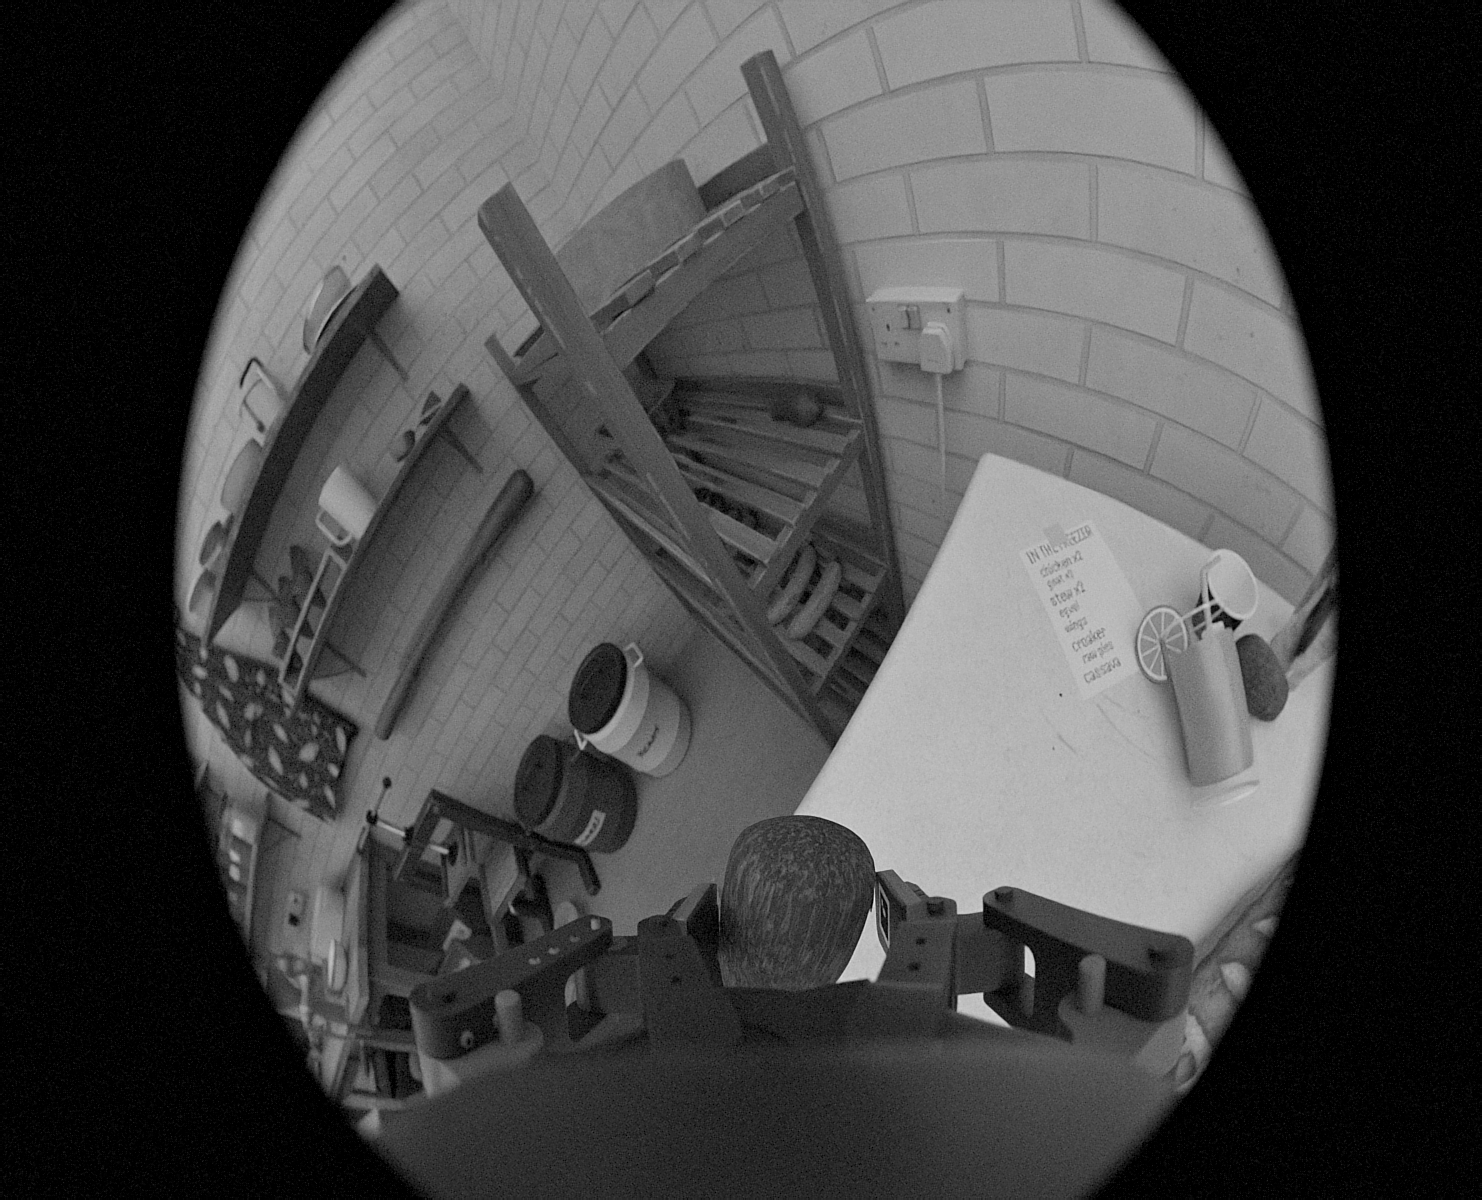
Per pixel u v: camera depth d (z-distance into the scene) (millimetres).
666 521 1437
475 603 996
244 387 233
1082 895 174
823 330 585
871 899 103
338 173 298
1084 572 281
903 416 589
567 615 1253
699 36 290
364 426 611
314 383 400
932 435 567
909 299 402
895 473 703
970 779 262
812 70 272
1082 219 204
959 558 362
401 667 836
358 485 574
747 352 779
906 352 462
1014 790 239
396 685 792
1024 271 290
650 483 372
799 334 632
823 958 89
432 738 971
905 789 284
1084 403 325
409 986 584
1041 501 340
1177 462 249
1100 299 238
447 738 1014
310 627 535
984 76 176
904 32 187
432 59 327
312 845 611
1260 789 99
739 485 665
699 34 287
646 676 1258
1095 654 246
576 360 277
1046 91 146
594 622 1342
